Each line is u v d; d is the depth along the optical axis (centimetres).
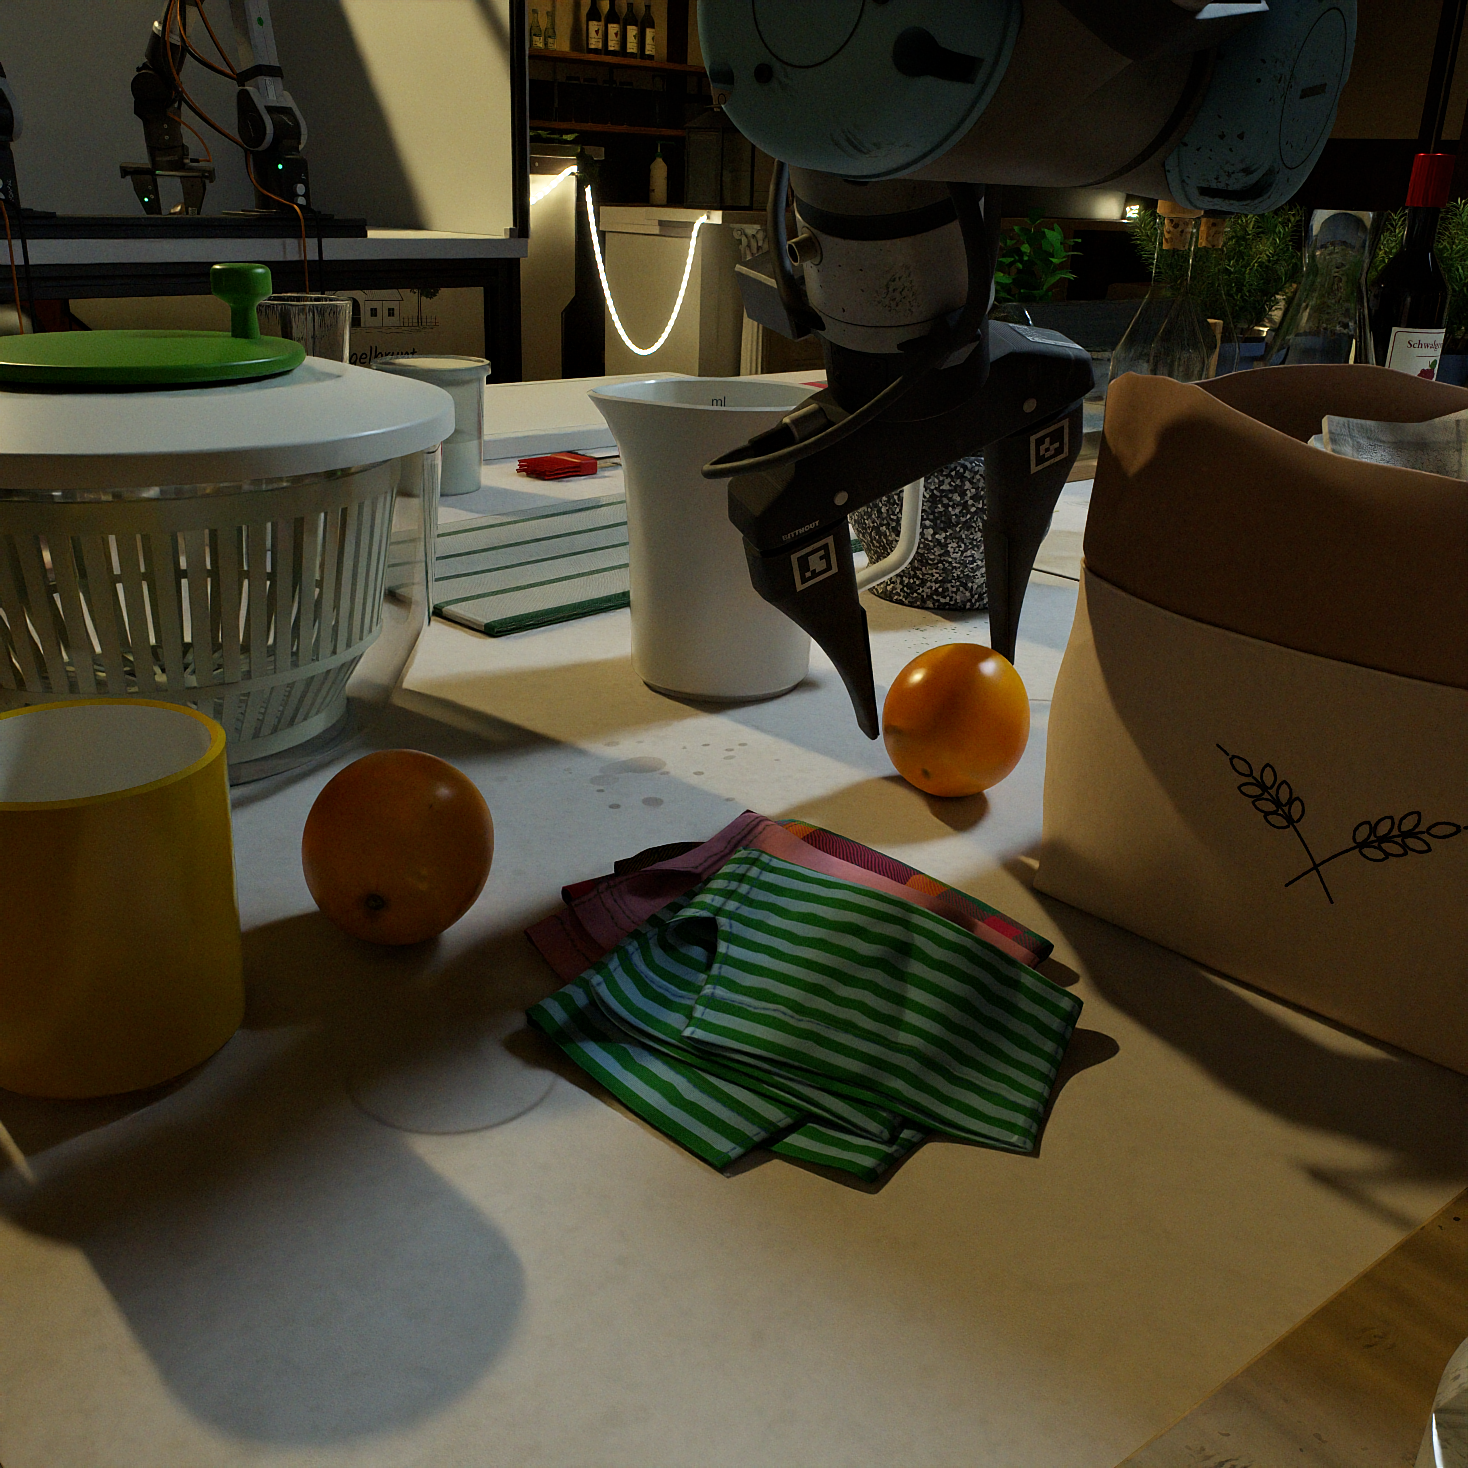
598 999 42.9
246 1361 31.2
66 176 283.0
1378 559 40.3
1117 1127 40.3
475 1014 44.6
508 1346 31.9
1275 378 56.4
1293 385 56.6
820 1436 29.9
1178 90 32.2
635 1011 43.0
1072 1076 42.6
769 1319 33.0
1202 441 43.6
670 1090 40.6
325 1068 41.7
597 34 658.1
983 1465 29.3
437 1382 30.9
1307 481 41.3
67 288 200.4
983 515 86.0
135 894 37.4
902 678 60.4
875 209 42.3
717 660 71.1
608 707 71.2
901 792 62.4
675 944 45.6
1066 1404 30.9
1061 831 52.5
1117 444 48.0
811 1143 38.8
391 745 65.4
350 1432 29.6
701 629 70.6
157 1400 30.1
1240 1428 28.5
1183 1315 33.5
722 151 441.3
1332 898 44.2
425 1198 36.5
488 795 60.5
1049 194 564.6
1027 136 28.9
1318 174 913.1
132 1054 38.9
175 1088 40.5
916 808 60.8
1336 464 40.6
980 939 45.8
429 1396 30.5
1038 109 27.9
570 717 69.7
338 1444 29.3
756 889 47.2
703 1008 42.8
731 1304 33.4
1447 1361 30.3
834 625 55.0
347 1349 31.7
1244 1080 42.7
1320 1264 35.3
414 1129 39.1
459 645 79.7
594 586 89.5
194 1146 38.1
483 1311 32.9
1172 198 36.4
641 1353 31.9
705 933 46.1
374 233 249.8
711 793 61.6
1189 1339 32.8
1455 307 158.4
